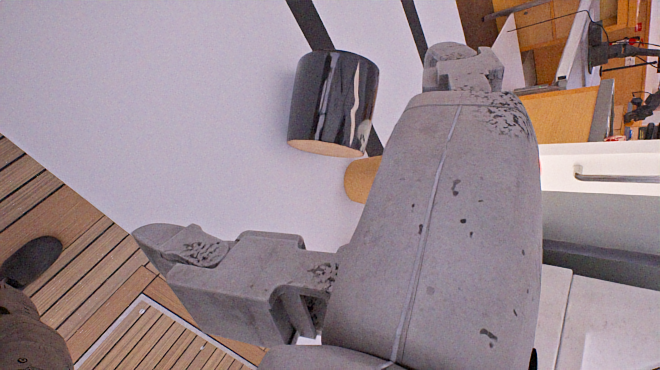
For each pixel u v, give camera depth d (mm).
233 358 1136
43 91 185
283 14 301
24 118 180
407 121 81
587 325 813
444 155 66
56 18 187
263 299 77
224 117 265
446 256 55
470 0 2421
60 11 188
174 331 983
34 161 733
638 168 668
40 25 182
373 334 52
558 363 787
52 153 189
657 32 3211
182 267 92
